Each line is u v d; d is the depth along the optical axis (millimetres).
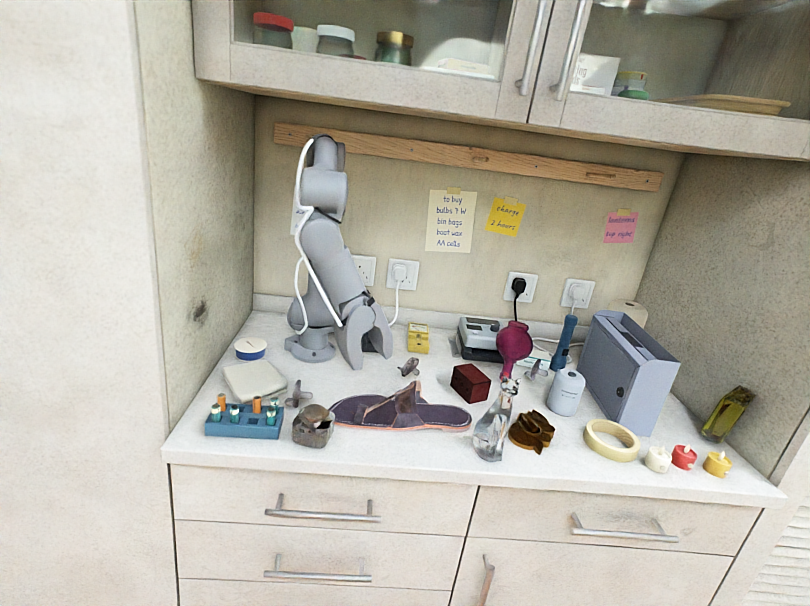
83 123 541
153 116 576
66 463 733
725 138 747
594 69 941
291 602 881
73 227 588
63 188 569
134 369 671
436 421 832
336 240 682
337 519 742
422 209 1143
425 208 1143
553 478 749
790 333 805
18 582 828
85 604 858
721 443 905
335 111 1048
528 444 808
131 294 626
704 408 975
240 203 1006
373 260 1181
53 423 703
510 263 1207
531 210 1154
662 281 1151
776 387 820
